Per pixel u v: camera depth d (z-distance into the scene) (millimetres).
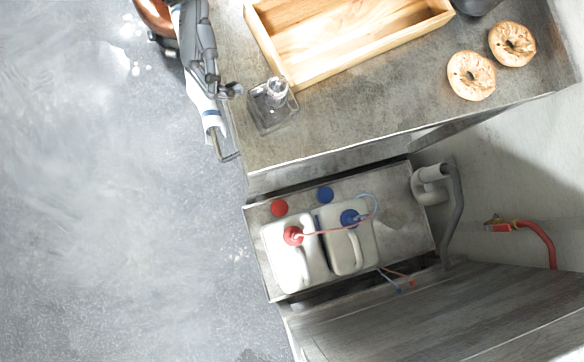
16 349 1409
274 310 1538
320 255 1141
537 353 529
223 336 1506
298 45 702
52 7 1560
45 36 1544
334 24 714
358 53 669
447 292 956
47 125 1510
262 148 687
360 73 722
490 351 584
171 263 1512
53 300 1445
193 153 1565
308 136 698
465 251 1308
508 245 1074
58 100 1525
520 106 895
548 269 872
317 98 707
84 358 1436
